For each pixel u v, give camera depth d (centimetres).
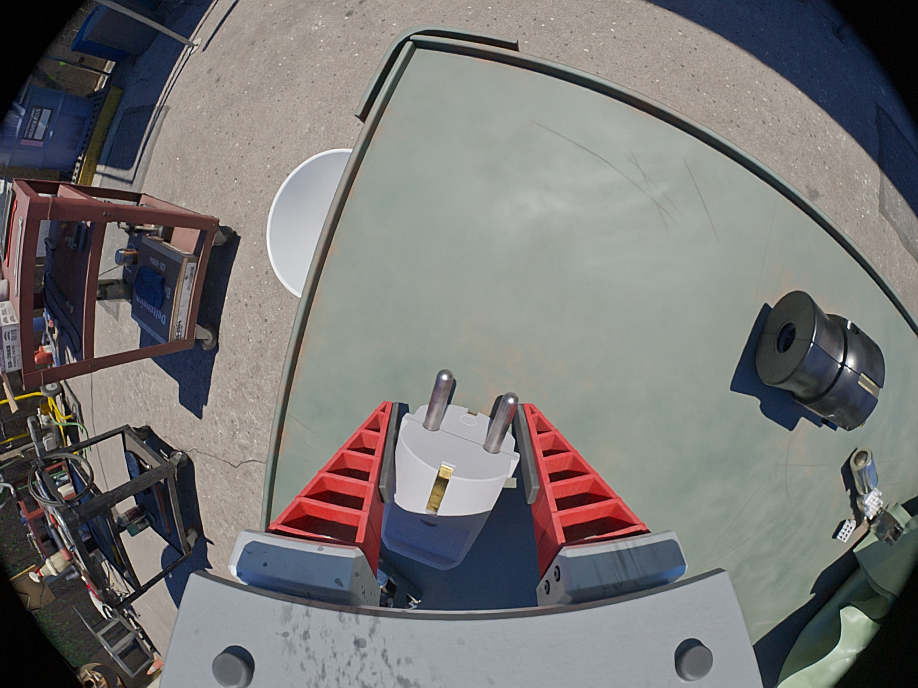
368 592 6.2
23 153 70.0
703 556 11.6
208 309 116.0
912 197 49.1
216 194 108.8
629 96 9.5
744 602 11.4
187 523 144.1
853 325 6.7
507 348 12.0
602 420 11.7
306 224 77.0
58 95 75.8
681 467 11.4
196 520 140.8
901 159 47.5
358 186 12.2
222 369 118.3
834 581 9.8
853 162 59.6
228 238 107.4
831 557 9.8
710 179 9.7
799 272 9.3
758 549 11.0
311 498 7.8
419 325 12.5
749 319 10.1
